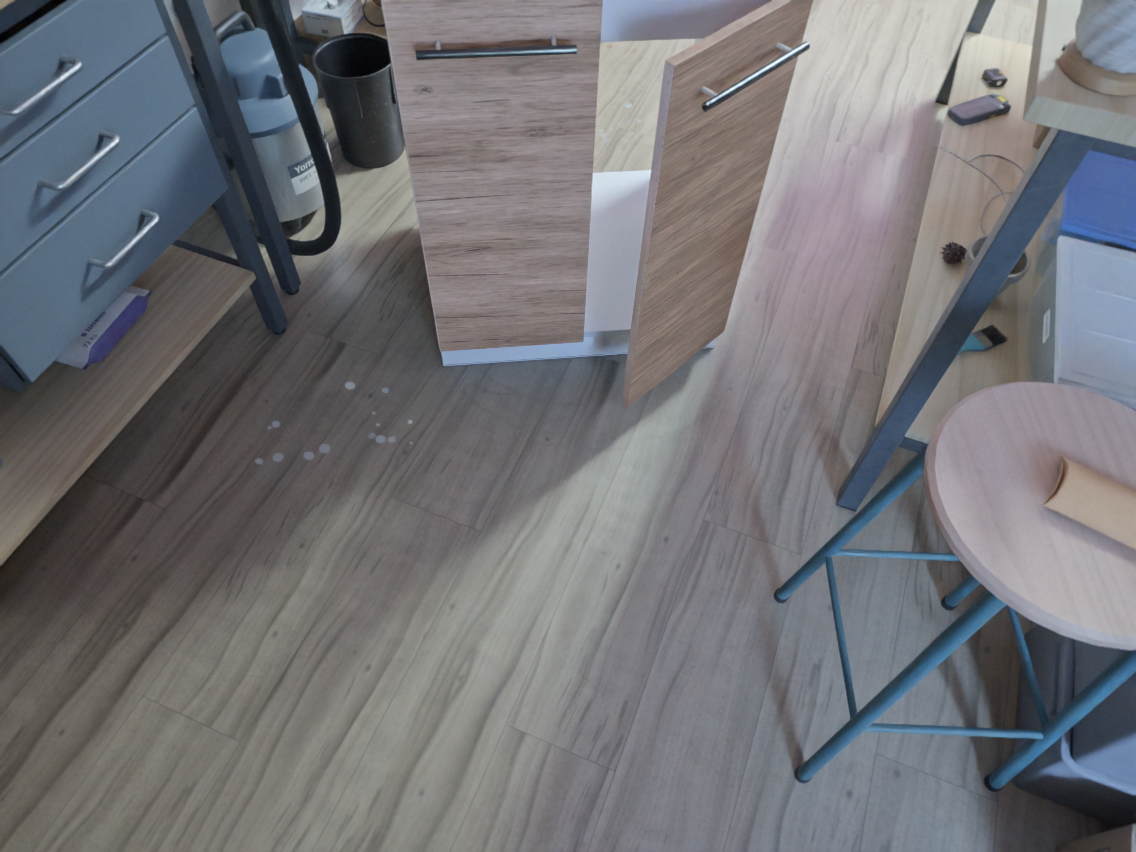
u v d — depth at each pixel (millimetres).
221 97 1447
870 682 1382
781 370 1772
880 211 2082
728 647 1411
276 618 1423
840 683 1380
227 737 1307
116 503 1547
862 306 1888
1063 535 828
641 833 1240
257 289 1678
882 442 1389
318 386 1719
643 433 1668
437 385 1727
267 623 1418
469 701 1349
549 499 1573
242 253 1597
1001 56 2110
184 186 1346
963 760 1312
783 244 2003
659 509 1566
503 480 1596
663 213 1199
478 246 1427
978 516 839
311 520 1536
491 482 1592
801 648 1413
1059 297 1409
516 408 1697
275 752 1296
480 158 1278
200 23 1345
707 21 1151
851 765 1304
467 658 1390
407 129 1222
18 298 1122
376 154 2100
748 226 1448
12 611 1420
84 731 1308
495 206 1359
